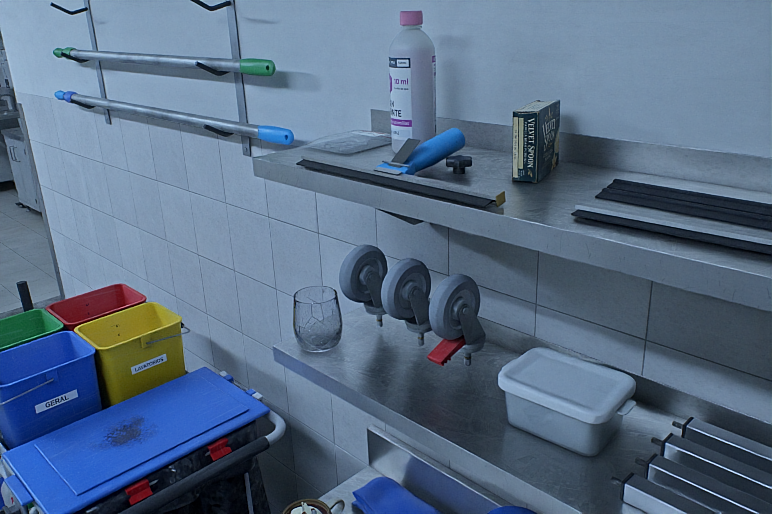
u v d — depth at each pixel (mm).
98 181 2236
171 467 1359
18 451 1397
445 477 1316
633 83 859
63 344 1644
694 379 912
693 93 810
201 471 1341
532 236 714
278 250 1565
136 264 2199
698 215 703
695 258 598
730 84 778
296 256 1518
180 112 1611
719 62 780
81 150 2268
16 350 1571
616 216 694
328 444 1645
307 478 1769
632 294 943
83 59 1948
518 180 856
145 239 2092
